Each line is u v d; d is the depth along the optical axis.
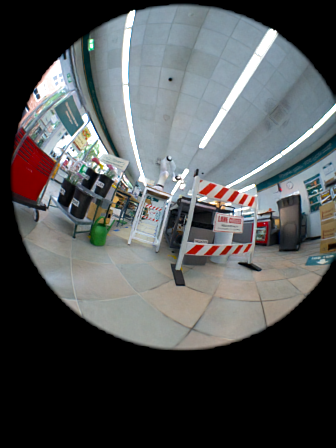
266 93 1.093
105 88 1.539
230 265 0.784
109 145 3.896
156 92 1.861
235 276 0.500
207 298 0.256
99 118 2.449
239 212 10.030
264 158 2.872
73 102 0.229
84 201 0.562
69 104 0.206
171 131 3.075
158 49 0.774
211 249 0.704
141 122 2.874
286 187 2.324
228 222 0.858
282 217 1.199
